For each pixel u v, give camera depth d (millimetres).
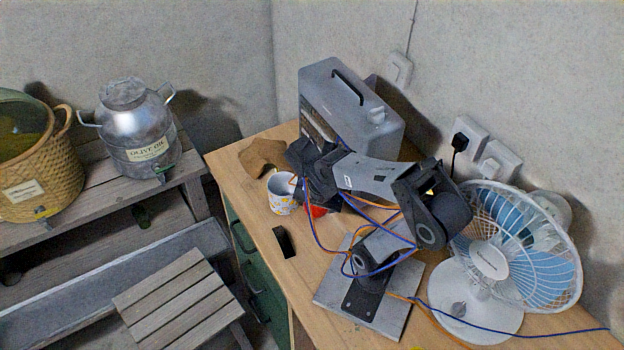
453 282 989
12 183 1270
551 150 896
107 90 1359
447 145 1176
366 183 740
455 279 993
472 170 1130
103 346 1787
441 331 943
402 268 1024
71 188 1443
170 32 1661
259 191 1186
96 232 1789
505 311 950
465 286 974
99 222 1820
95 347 1785
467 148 1063
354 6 1293
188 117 1979
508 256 753
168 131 1487
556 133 870
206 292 1459
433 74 1112
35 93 1552
